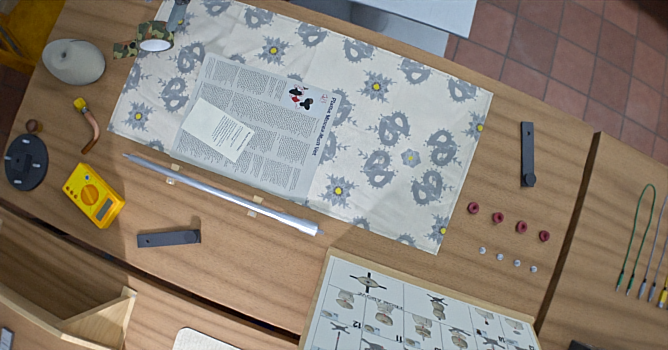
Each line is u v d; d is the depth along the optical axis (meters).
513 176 0.845
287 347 0.825
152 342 0.823
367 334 0.643
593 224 0.840
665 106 1.722
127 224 0.836
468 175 0.845
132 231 0.836
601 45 1.735
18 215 0.848
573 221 0.859
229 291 0.830
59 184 0.840
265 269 0.833
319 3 1.721
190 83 0.852
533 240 0.838
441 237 0.837
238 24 0.859
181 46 0.856
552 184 0.845
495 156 0.847
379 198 0.841
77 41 0.823
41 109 0.849
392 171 0.844
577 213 0.854
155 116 0.848
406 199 0.841
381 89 0.852
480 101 0.852
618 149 0.850
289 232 0.837
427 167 0.844
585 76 1.726
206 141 0.843
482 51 1.727
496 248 0.837
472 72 0.856
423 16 1.041
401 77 0.854
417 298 0.778
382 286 0.779
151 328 0.825
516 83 1.721
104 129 0.847
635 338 0.826
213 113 0.847
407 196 0.841
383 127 0.848
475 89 0.854
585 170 0.876
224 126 0.845
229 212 0.839
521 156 0.846
